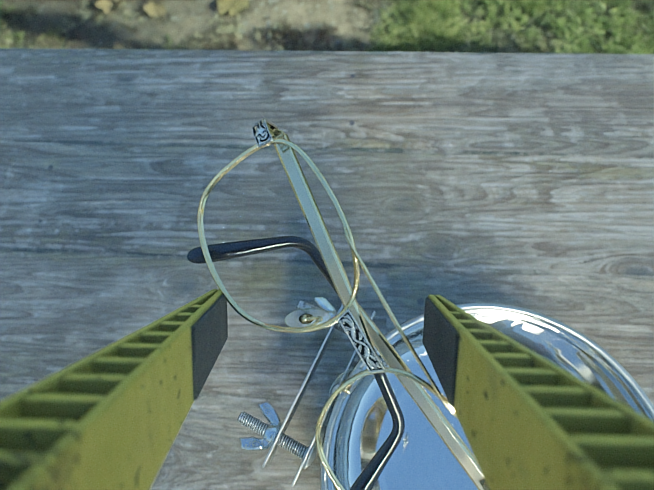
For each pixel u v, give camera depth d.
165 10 1.532
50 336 0.302
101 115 0.358
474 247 0.305
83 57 0.378
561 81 0.344
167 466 0.272
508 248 0.304
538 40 1.412
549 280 0.295
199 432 0.277
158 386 0.094
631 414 0.073
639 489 0.057
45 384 0.080
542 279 0.296
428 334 0.146
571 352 0.234
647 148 0.322
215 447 0.274
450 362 0.119
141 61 0.373
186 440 0.276
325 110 0.347
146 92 0.363
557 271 0.297
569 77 0.345
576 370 0.245
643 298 0.288
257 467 0.269
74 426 0.066
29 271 0.318
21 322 0.307
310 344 0.291
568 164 0.321
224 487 0.267
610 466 0.066
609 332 0.283
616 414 0.074
